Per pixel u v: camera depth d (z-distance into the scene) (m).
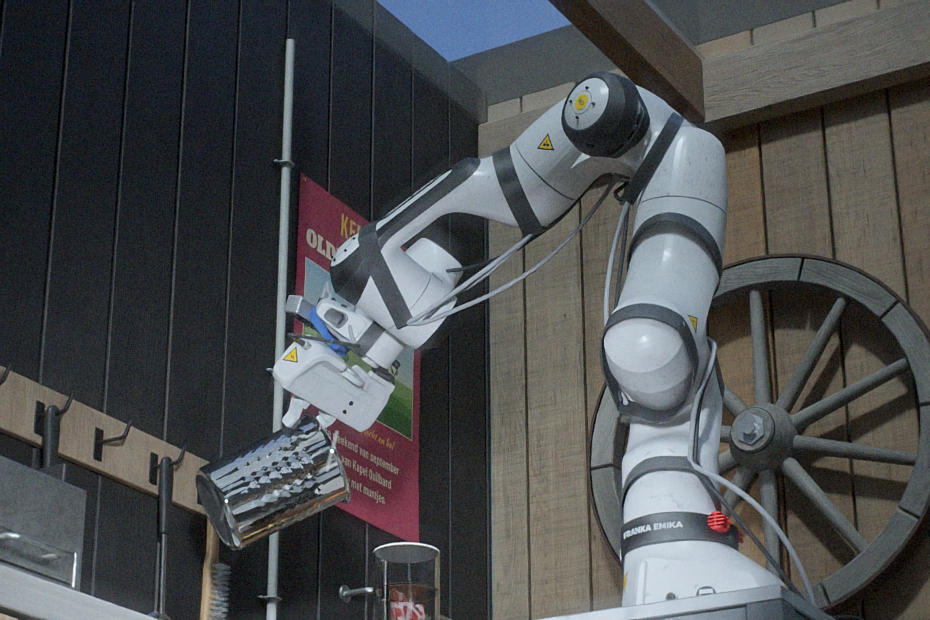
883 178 3.861
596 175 2.587
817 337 3.752
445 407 3.987
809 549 3.679
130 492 3.085
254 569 3.321
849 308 3.804
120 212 3.210
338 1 3.955
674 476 2.251
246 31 3.642
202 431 3.276
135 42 3.340
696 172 2.391
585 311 4.112
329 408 2.797
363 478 3.665
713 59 4.098
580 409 4.039
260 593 3.322
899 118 3.886
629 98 2.440
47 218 3.050
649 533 2.229
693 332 2.276
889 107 3.925
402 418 3.826
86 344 3.068
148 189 3.287
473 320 4.165
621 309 2.274
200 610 3.173
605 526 3.838
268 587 3.329
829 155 3.940
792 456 3.709
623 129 2.432
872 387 3.668
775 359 3.868
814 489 3.650
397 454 3.784
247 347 3.438
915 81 3.895
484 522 4.028
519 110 4.382
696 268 2.344
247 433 3.385
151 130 3.328
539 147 2.570
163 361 3.226
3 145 2.997
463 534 3.946
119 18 3.315
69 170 3.119
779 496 3.747
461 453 4.006
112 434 3.045
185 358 3.277
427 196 2.617
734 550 2.220
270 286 3.538
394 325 2.675
